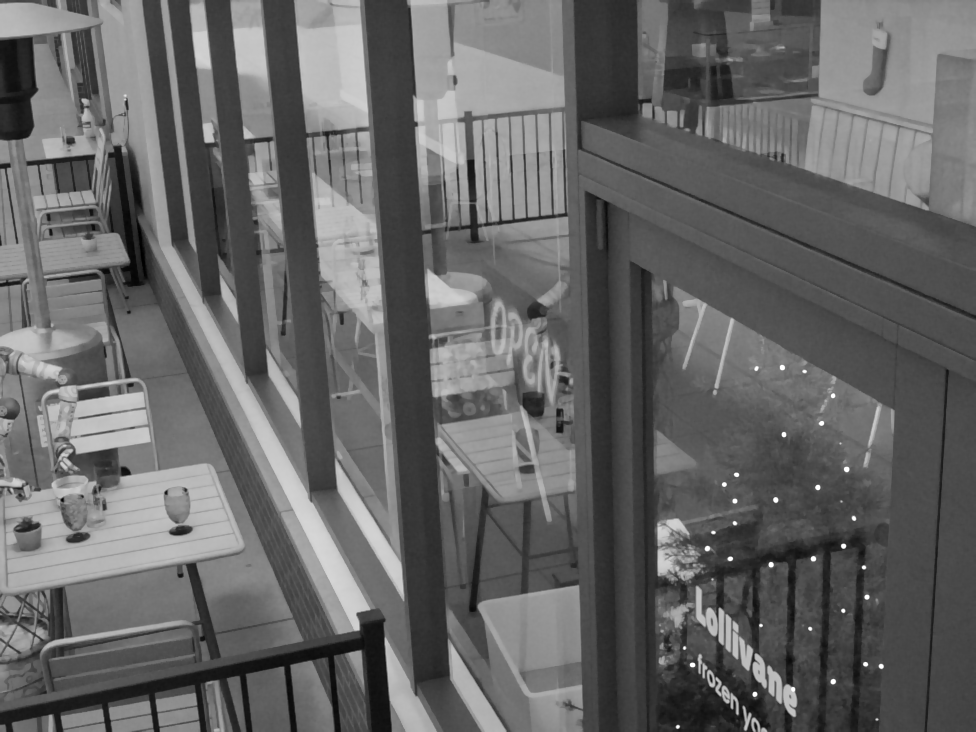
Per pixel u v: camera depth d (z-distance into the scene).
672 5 12.838
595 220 2.233
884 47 8.540
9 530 4.479
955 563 1.476
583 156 2.196
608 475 2.378
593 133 2.160
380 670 3.391
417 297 3.626
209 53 6.050
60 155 9.705
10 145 5.823
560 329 2.791
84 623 5.391
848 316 1.538
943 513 1.483
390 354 3.650
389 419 5.438
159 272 8.941
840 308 1.551
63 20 5.572
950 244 1.415
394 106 3.462
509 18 12.487
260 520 5.874
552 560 5.703
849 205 1.589
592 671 2.510
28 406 5.979
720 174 1.786
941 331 1.382
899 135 8.460
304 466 5.445
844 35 9.002
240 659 3.285
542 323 2.887
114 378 8.056
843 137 9.014
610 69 2.194
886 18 8.549
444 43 3.578
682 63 12.626
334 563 4.766
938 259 1.380
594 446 2.353
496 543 5.870
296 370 5.096
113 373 8.140
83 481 4.665
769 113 10.692
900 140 8.452
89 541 4.377
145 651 3.634
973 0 7.763
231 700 4.540
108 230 9.067
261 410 6.169
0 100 5.689
